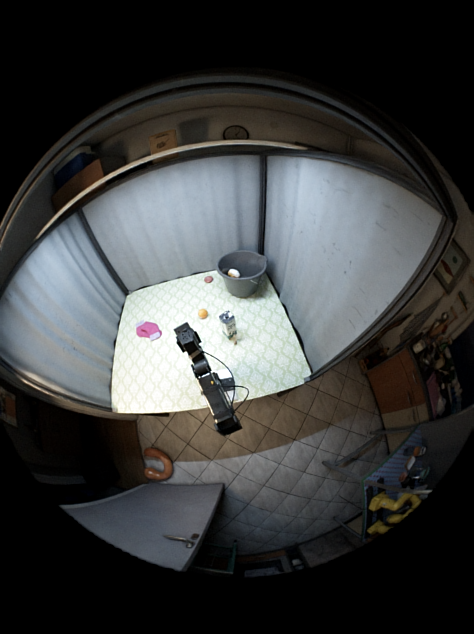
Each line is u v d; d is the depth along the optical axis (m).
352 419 1.284
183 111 0.407
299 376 0.847
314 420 1.358
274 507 0.806
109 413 0.987
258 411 1.472
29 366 0.215
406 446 0.441
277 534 0.506
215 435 1.343
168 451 1.215
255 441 1.295
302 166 0.410
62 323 0.504
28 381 0.175
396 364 1.008
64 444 0.654
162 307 1.173
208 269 1.361
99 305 0.885
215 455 1.219
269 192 0.795
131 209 0.735
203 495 0.762
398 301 0.246
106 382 0.800
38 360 0.283
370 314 0.388
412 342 0.850
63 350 0.479
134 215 0.781
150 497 0.600
